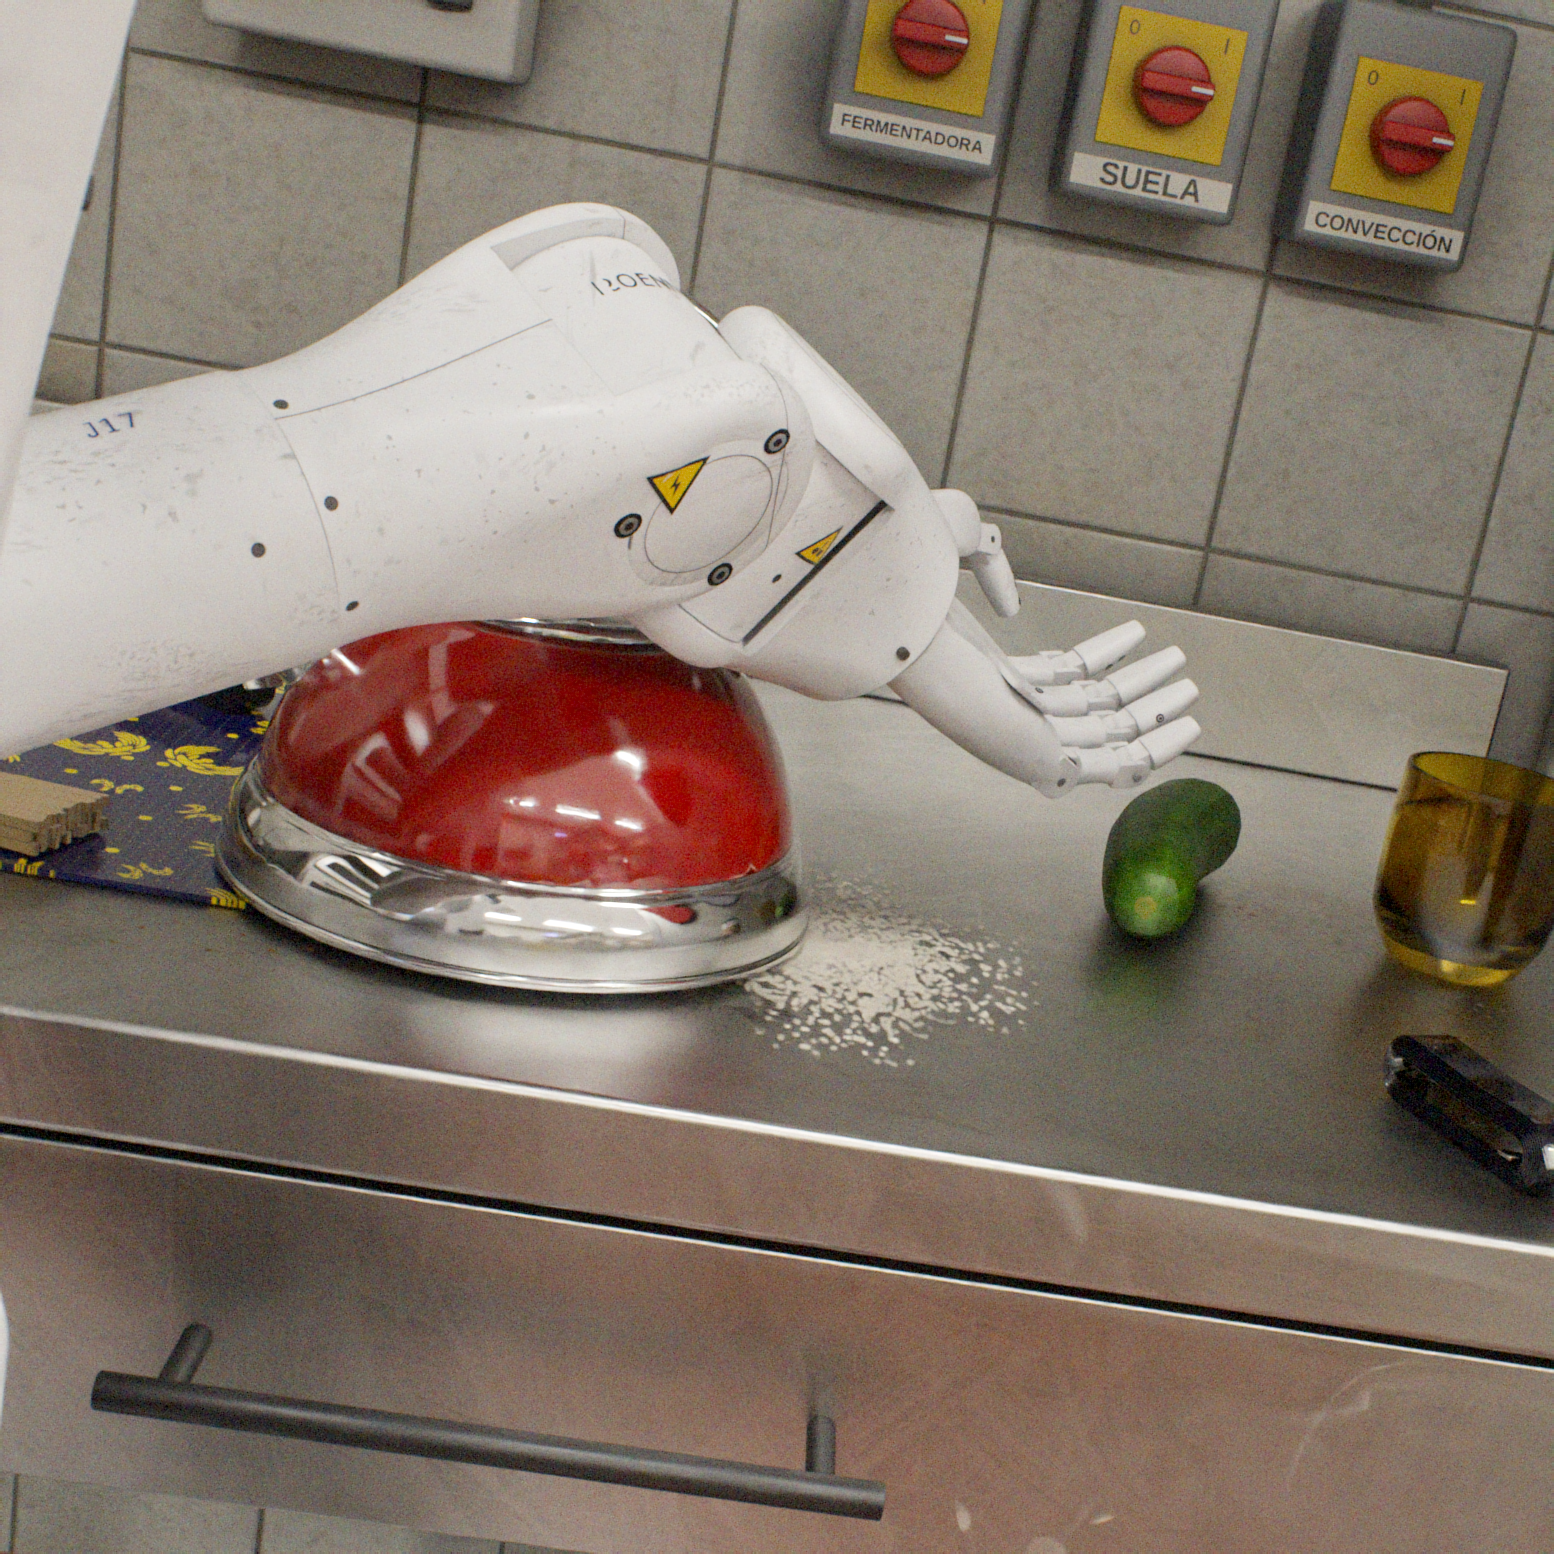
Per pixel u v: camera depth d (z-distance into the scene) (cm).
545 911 75.8
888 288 121.5
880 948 87.8
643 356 63.7
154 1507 142.2
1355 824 120.3
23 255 31.4
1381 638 128.7
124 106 116.9
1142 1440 75.4
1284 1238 72.6
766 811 81.9
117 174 118.0
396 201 118.9
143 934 75.2
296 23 109.2
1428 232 114.7
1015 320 122.3
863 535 73.7
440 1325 72.8
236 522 57.5
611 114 118.1
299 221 119.0
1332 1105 81.3
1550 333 124.0
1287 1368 74.8
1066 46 118.1
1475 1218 74.3
